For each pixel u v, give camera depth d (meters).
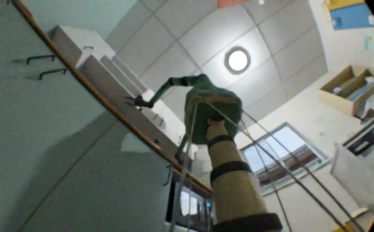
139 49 1.803
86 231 0.227
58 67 0.427
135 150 0.585
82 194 0.284
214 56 1.790
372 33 0.532
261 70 1.814
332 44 1.184
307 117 1.500
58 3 0.619
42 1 0.493
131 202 0.399
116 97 1.330
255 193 0.236
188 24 1.571
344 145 0.604
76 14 0.872
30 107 0.265
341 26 0.705
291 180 1.133
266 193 1.256
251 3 1.301
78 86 0.486
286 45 1.531
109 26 1.485
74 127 0.382
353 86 0.975
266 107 2.152
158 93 1.090
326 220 0.609
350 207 0.511
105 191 0.350
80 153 0.353
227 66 1.852
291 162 2.982
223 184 0.284
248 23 1.466
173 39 1.703
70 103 0.412
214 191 0.301
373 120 0.458
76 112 0.419
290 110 1.857
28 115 0.251
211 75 1.954
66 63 0.463
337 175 0.720
